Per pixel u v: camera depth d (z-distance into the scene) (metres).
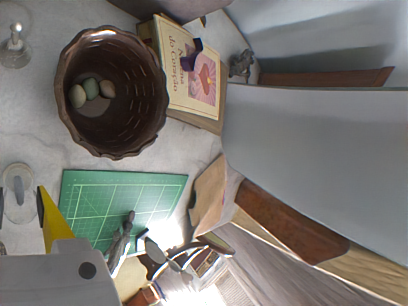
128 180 0.179
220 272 1.032
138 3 0.056
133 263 1.791
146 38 0.082
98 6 0.078
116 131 0.127
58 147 0.159
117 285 2.115
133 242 0.247
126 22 0.083
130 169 0.174
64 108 0.090
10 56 0.100
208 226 0.248
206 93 0.077
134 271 1.933
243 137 0.087
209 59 0.054
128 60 0.086
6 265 0.051
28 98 0.133
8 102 0.134
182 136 0.149
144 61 0.075
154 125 0.098
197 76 0.070
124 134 0.120
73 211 0.199
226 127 0.120
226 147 0.130
